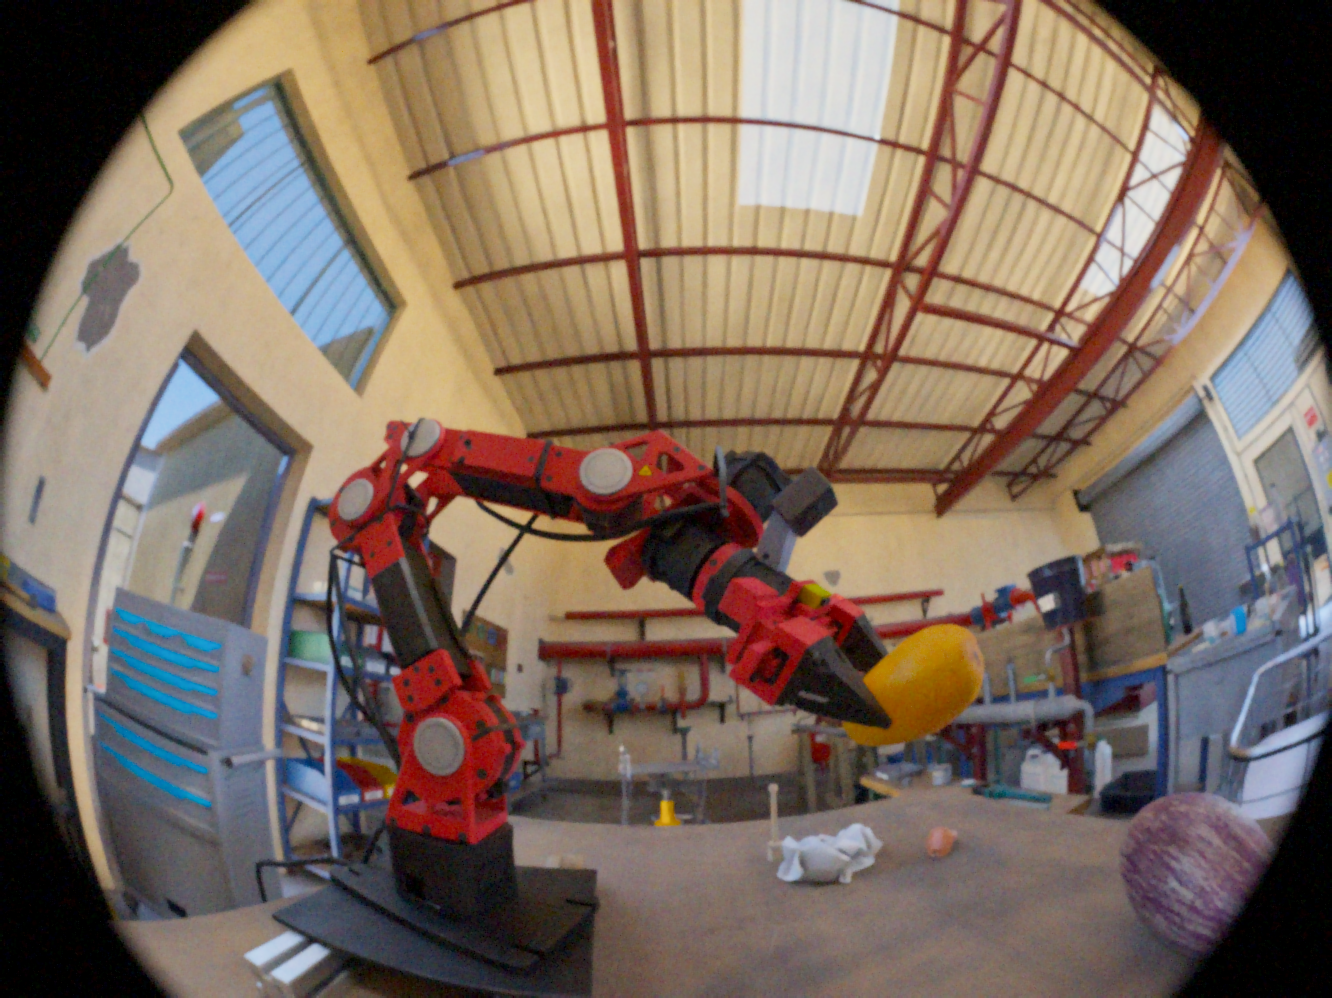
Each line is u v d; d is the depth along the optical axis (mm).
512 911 218
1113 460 4204
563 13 988
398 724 4518
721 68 1448
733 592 241
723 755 4712
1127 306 1664
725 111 1753
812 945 224
